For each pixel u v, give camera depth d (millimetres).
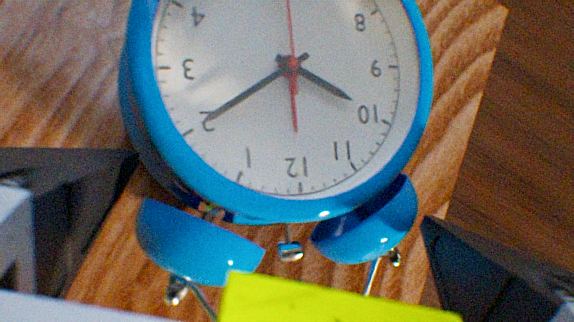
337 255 137
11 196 67
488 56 212
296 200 114
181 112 116
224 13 122
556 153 216
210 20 121
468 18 212
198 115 118
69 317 50
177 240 112
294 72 123
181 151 105
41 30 148
